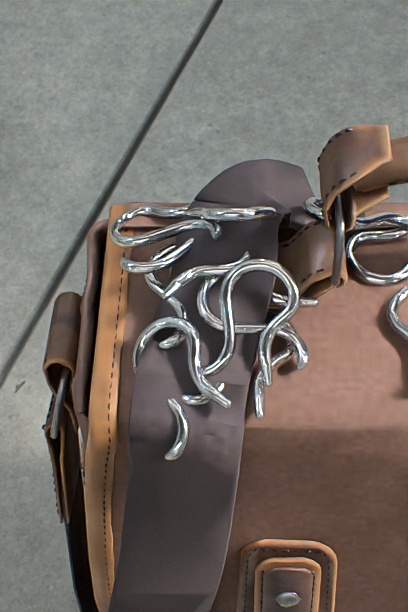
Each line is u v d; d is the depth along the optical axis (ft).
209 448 1.344
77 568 1.759
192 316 1.394
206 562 1.466
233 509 1.401
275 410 1.345
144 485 1.402
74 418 1.447
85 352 1.449
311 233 1.433
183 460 1.356
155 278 1.438
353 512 1.467
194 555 1.460
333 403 1.339
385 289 1.442
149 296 1.467
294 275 1.428
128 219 1.526
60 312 1.555
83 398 1.426
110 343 1.419
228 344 1.350
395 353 1.381
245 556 1.536
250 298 1.388
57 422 1.529
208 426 1.337
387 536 1.500
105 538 1.537
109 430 1.358
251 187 1.490
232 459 1.348
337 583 1.582
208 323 1.375
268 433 1.354
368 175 1.278
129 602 1.549
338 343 1.394
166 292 1.370
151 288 1.433
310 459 1.387
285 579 1.538
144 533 1.455
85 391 1.435
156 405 1.343
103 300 1.463
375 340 1.394
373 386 1.350
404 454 1.371
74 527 1.731
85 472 1.434
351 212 1.299
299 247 1.443
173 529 1.437
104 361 1.403
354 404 1.338
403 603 1.612
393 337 1.395
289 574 1.530
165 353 1.373
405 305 1.424
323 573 1.553
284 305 1.396
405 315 1.415
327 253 1.397
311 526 1.496
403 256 1.487
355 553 1.528
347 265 1.464
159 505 1.417
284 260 1.457
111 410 1.361
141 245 1.460
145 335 1.380
